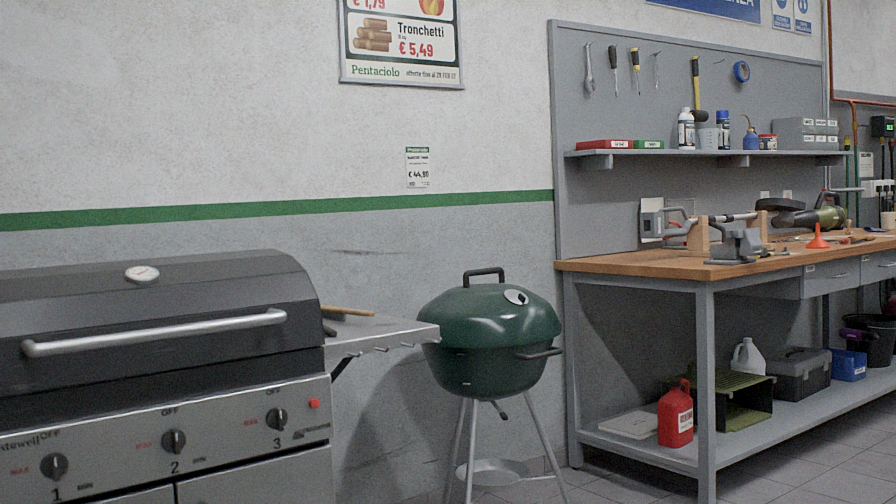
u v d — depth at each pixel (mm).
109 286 1499
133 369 1444
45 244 2005
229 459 1539
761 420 3117
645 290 3497
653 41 3458
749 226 3286
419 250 2735
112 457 1401
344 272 2555
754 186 3965
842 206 4612
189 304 1542
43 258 2003
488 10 2896
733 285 2674
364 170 2590
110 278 1528
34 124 1980
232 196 2315
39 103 1985
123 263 1631
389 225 2656
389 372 2673
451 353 2283
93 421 1379
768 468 3053
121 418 1409
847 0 4616
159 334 1407
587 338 3272
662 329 3580
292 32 2417
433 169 2762
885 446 3213
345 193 2549
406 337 1851
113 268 1575
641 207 3360
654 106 3452
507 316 2254
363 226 2594
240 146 2325
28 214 1978
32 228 1985
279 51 2392
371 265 2617
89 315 1428
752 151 3616
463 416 2612
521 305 2306
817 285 3032
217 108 2278
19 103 1956
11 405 1321
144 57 2145
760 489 2846
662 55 3479
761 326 4100
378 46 2597
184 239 2230
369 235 2609
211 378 1541
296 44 2426
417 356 2743
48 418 1358
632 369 3458
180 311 1521
